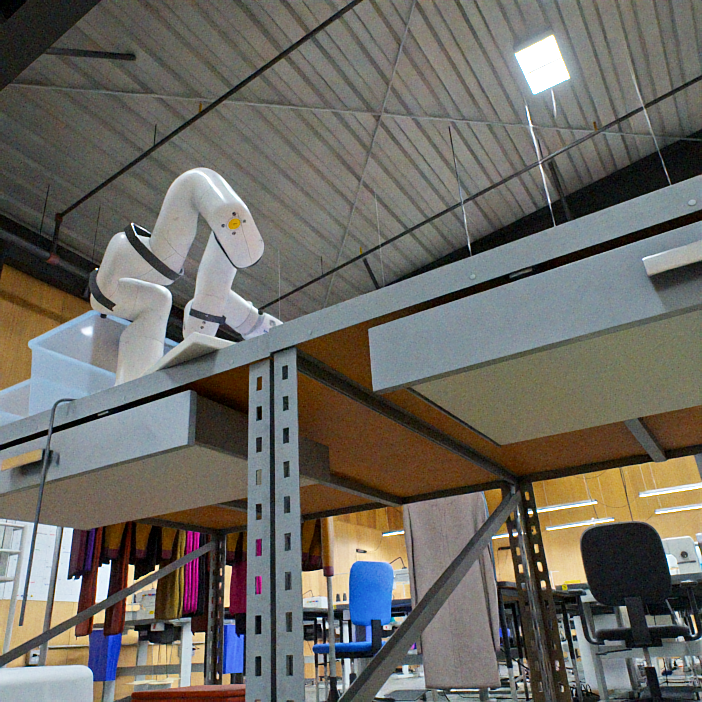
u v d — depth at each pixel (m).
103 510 1.572
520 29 6.065
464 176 7.699
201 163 6.879
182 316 8.790
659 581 3.323
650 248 0.736
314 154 7.020
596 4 5.925
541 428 1.121
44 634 1.818
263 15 5.545
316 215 7.823
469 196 7.978
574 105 6.937
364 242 8.501
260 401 1.003
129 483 1.341
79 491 1.385
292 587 0.844
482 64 6.288
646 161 7.893
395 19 5.773
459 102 6.654
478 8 5.787
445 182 7.673
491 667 3.280
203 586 3.130
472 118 6.870
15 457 1.277
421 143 7.067
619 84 6.817
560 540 12.870
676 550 4.130
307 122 6.613
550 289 0.786
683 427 1.555
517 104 6.857
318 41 5.838
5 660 1.708
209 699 1.757
